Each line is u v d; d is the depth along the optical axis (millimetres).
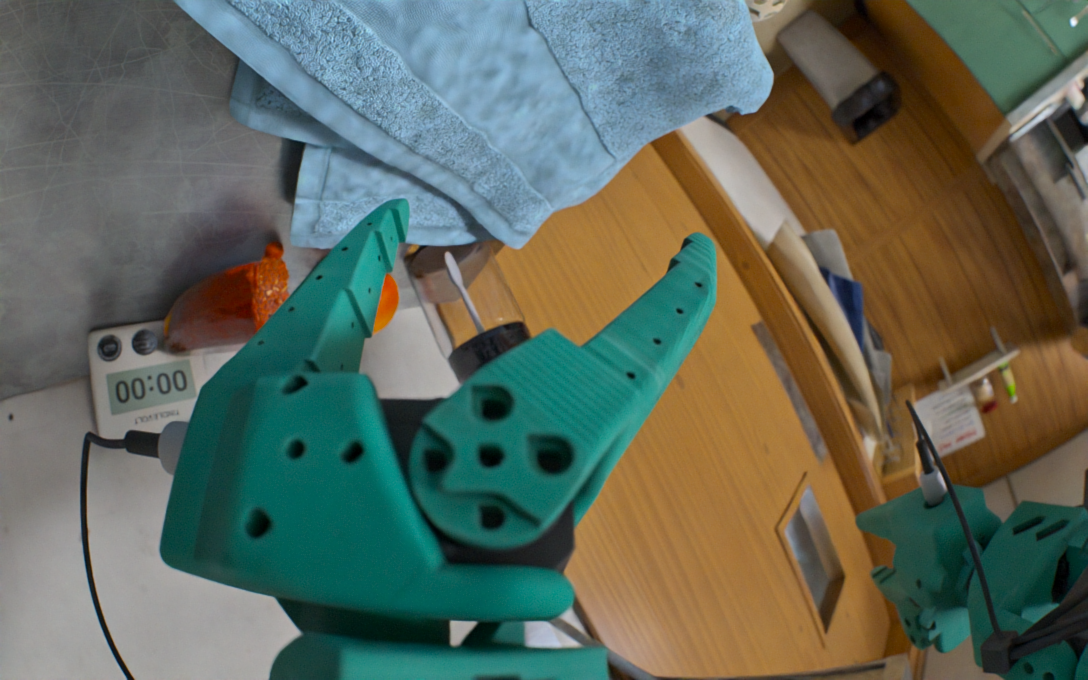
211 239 168
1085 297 807
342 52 101
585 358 64
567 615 338
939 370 1541
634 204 945
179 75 92
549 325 597
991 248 1269
